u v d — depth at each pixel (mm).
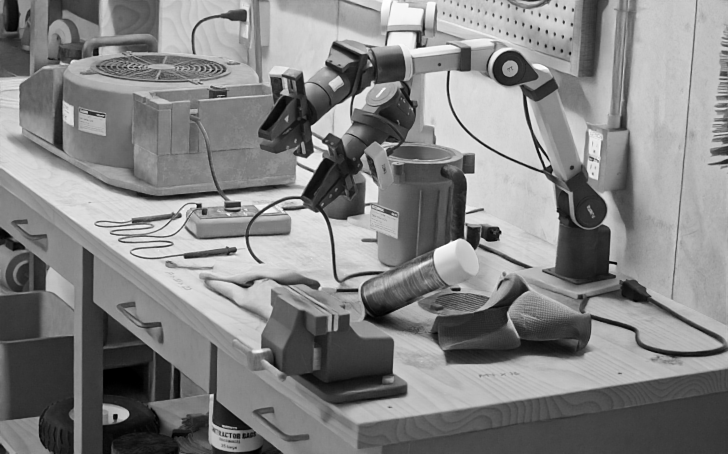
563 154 3216
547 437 2815
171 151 3683
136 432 4251
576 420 2833
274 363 2713
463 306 3144
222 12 4565
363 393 2705
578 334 2939
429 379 2805
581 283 3257
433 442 2723
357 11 4129
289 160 3821
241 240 3468
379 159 3122
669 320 3124
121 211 3621
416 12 3358
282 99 2993
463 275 2967
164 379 5140
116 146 3822
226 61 4083
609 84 3349
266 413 3015
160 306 3396
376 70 3098
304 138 3025
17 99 4549
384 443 2650
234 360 3135
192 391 5100
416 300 3025
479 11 3658
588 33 3362
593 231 3262
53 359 4546
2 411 4537
